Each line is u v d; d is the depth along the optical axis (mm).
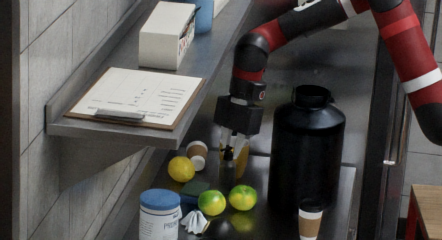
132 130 2397
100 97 2544
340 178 3642
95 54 2699
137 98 2553
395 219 4509
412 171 5102
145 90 2601
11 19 2125
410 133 5046
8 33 2135
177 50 2733
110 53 2836
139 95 2570
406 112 3698
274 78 3688
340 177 3649
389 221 4515
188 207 3389
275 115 3360
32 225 2409
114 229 3074
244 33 3654
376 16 3275
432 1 4841
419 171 5097
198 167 3610
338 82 3660
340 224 3348
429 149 5057
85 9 2630
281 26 3480
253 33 3373
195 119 3775
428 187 3681
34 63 2296
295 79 3678
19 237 2322
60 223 2625
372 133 3704
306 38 3629
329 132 3308
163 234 3105
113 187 3119
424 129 3289
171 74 2712
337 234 3289
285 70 3674
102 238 2964
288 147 3331
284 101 3708
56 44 2432
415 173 5103
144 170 3384
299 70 3667
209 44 2947
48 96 2417
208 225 3117
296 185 3356
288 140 3325
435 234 3383
